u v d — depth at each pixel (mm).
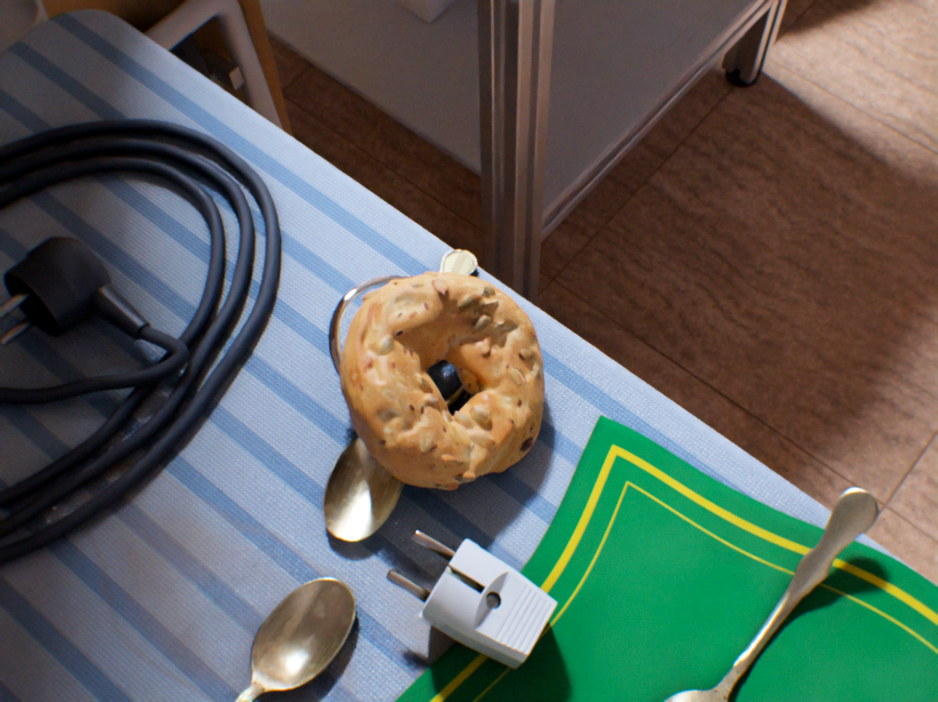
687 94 1690
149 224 561
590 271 1553
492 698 456
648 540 486
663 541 485
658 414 513
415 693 457
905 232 1578
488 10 1010
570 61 1415
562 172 1339
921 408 1457
